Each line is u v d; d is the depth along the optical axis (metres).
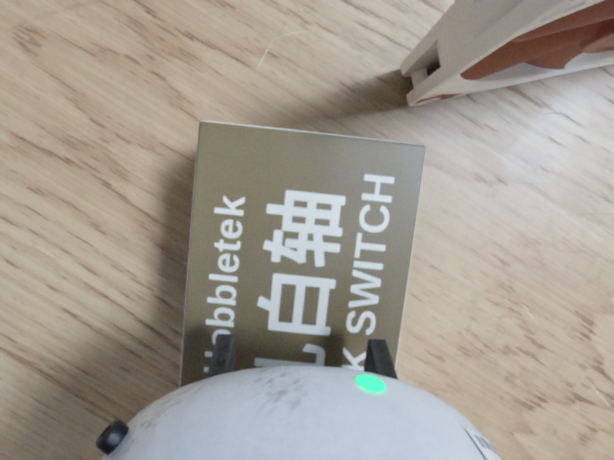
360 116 0.164
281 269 0.122
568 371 0.177
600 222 0.170
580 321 0.174
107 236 0.168
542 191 0.168
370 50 0.161
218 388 0.071
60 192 0.166
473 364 0.176
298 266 0.122
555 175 0.167
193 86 0.162
